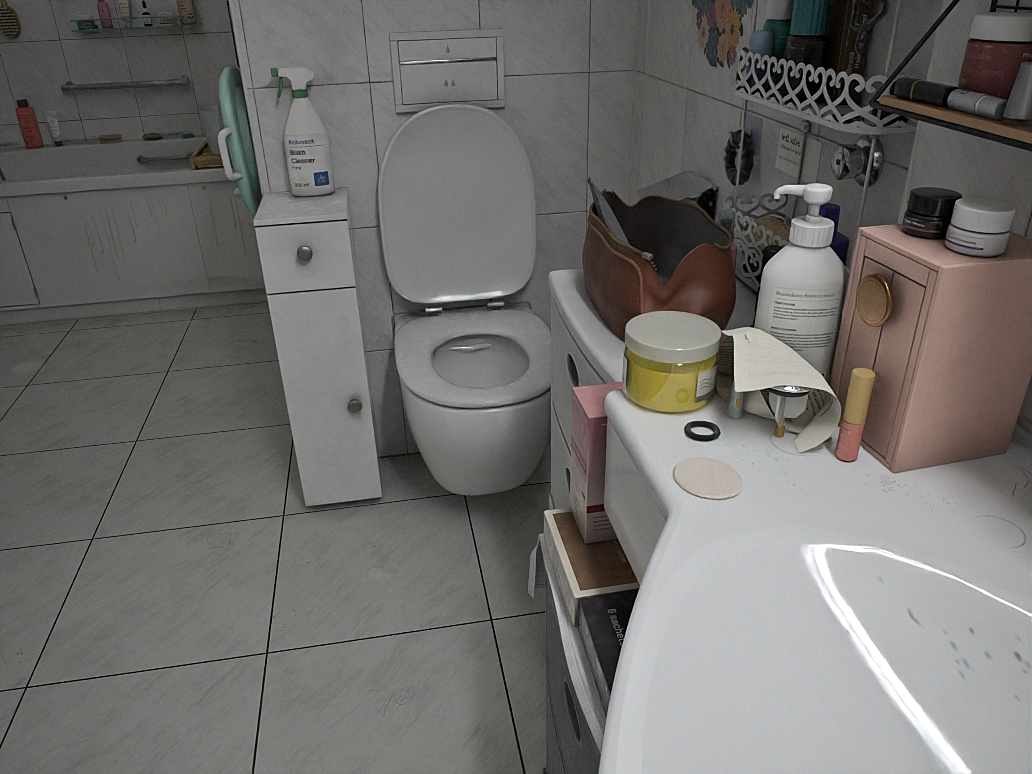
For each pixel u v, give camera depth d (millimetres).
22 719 1442
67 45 3297
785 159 1206
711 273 909
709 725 464
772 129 1237
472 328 1864
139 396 2546
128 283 3083
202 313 3154
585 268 1076
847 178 1003
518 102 1820
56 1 3216
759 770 459
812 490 602
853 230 1053
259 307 3196
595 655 726
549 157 1893
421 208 1840
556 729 943
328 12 1662
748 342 655
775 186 1248
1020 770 468
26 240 2938
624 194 1970
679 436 675
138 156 3476
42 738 1405
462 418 1571
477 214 1869
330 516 1967
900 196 950
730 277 926
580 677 756
